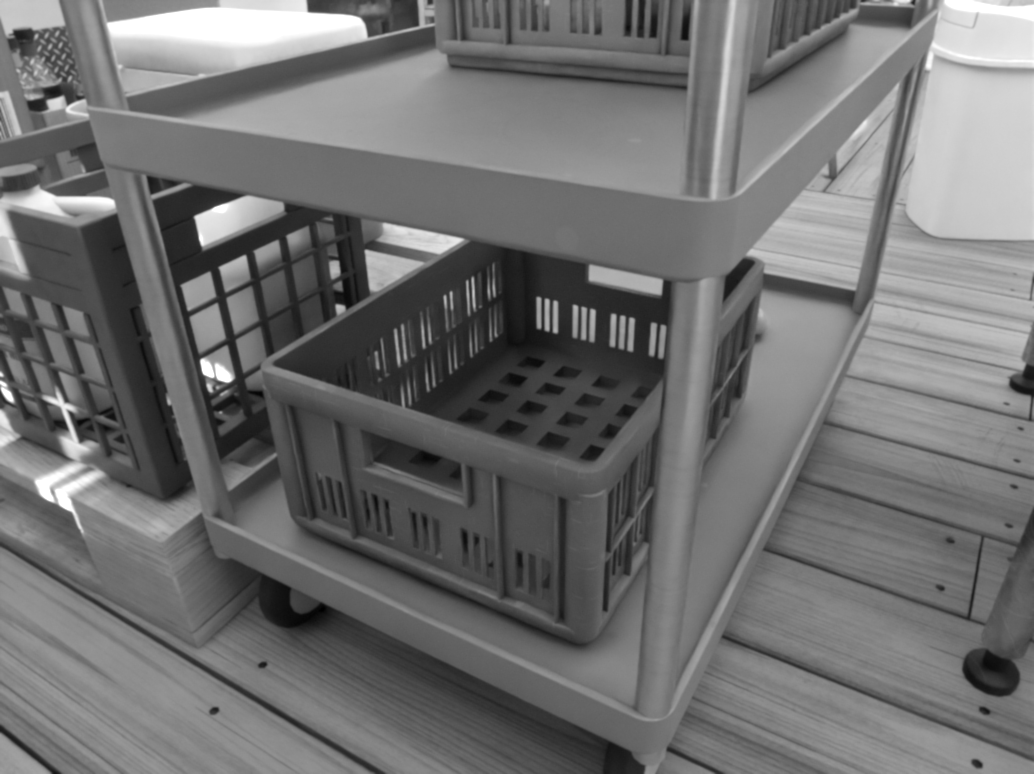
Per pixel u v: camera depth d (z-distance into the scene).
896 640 0.799
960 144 1.595
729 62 0.318
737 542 0.704
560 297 0.939
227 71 0.628
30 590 0.878
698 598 0.650
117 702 0.753
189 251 0.722
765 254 1.644
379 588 0.666
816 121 0.459
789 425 0.855
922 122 1.727
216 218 0.835
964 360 1.265
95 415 0.758
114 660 0.795
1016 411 1.140
